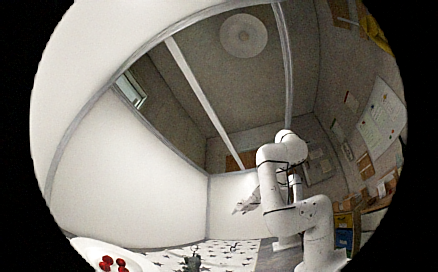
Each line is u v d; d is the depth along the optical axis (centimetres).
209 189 117.1
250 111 158.3
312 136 129.1
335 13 21.9
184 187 84.4
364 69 30.1
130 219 33.0
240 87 131.6
